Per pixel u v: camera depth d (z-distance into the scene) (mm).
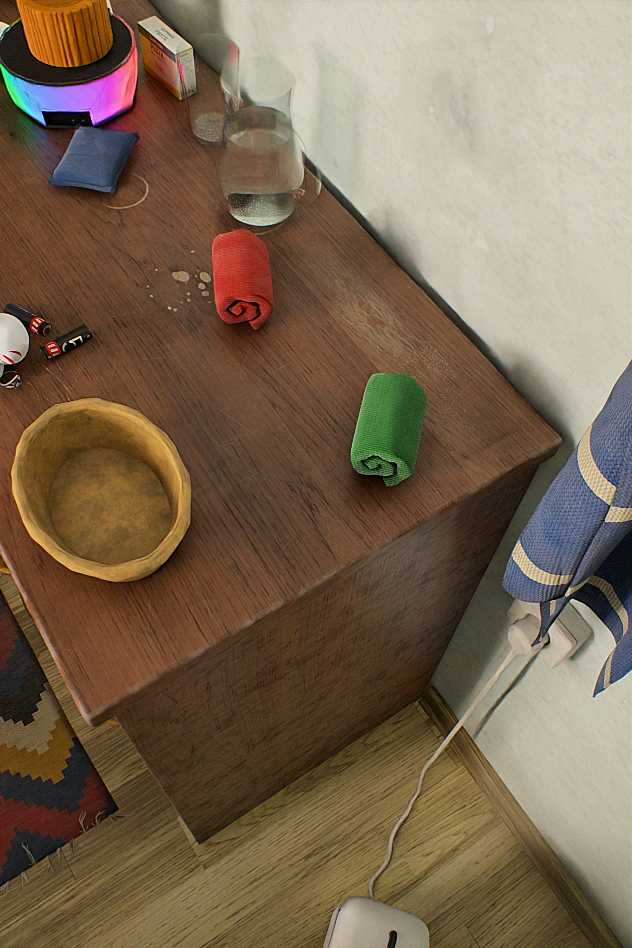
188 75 975
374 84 776
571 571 652
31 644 1521
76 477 707
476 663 1230
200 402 763
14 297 822
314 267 857
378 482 725
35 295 824
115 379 773
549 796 1224
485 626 1139
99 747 1430
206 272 848
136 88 1003
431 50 685
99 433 715
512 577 705
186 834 1363
